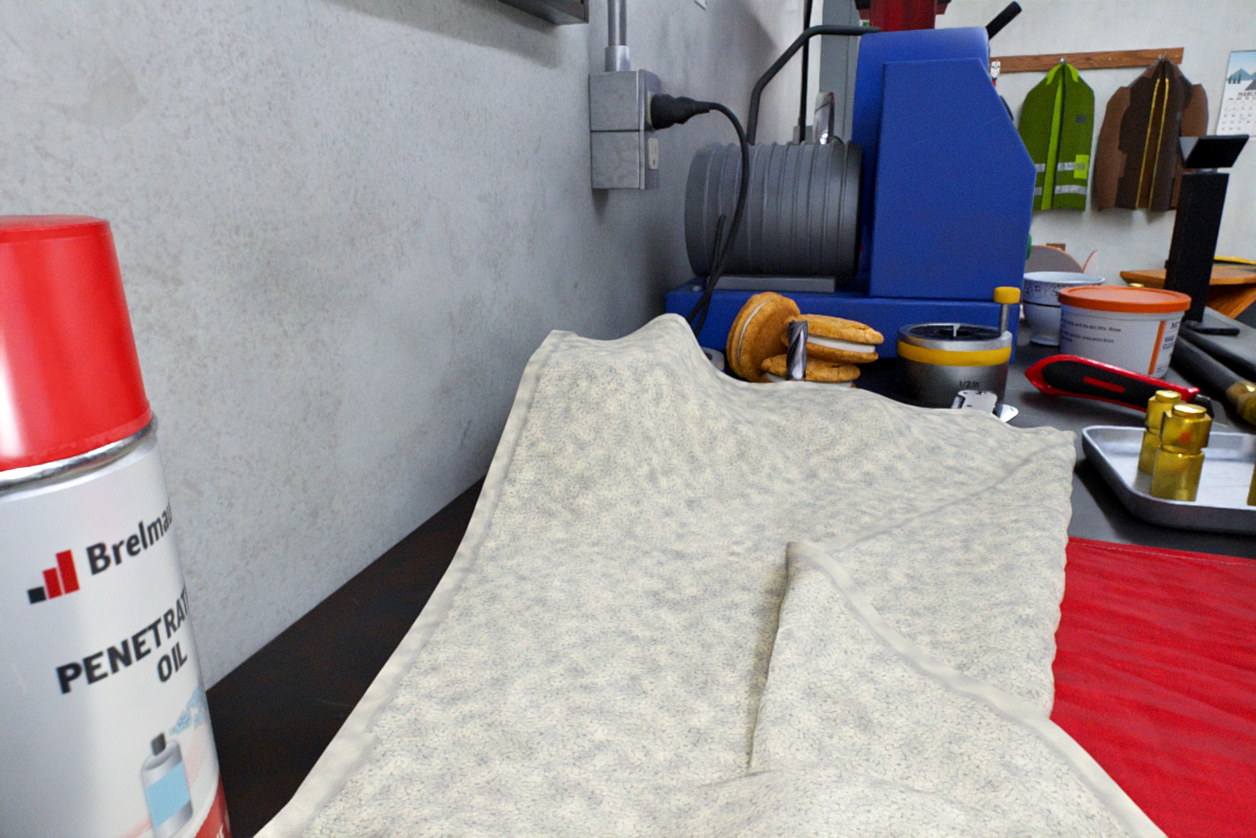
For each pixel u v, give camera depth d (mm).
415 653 368
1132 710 326
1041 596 378
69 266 178
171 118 323
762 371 813
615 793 272
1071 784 268
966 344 724
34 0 268
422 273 507
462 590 422
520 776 280
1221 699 332
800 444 581
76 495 183
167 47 318
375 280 460
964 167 796
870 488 544
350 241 436
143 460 201
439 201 520
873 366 889
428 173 505
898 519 484
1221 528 476
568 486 497
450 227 535
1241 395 681
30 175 271
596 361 532
